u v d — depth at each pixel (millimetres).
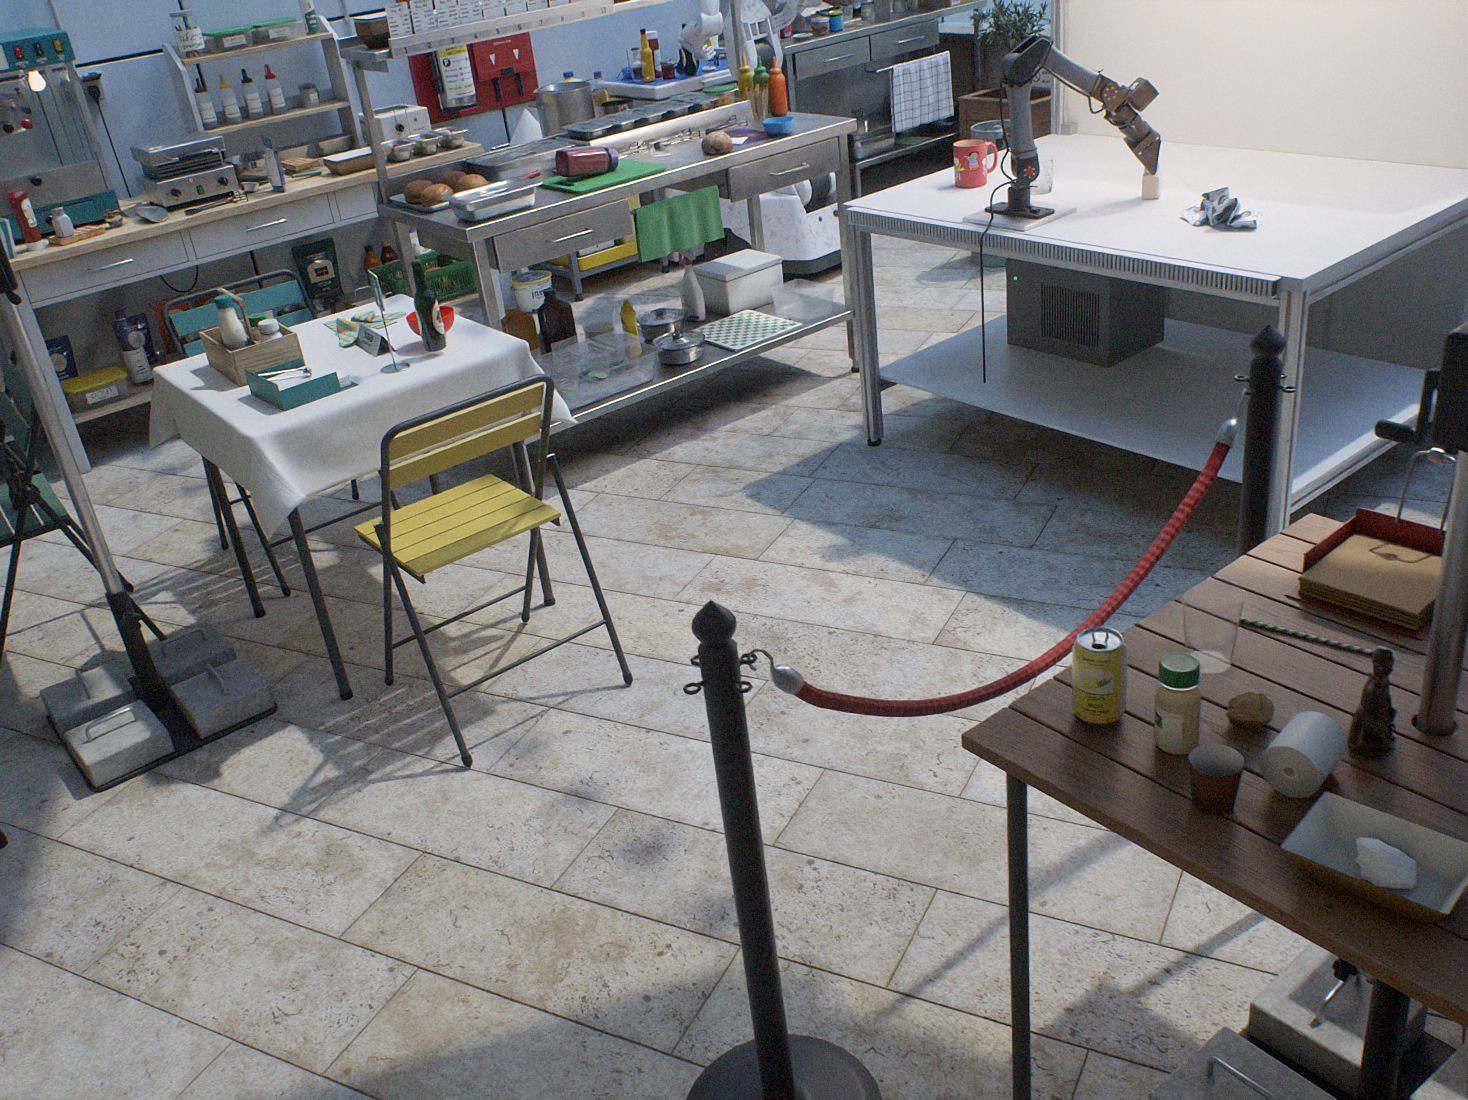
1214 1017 2180
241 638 3685
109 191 4884
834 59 6478
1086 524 3697
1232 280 3038
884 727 2980
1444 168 3572
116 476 4863
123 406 4948
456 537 3052
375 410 3098
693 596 3598
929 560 3622
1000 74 7198
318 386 3105
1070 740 1670
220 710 3238
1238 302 4327
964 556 3619
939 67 6902
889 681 3137
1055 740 1673
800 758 2916
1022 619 3307
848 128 4498
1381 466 3797
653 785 2893
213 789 3074
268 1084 2286
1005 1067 2142
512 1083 2228
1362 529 1979
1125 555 3524
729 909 2530
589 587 3710
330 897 2692
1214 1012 2189
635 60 6122
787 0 6262
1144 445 3555
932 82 6910
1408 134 3624
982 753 1686
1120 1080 2096
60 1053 2404
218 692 3285
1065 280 4058
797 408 4686
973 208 3767
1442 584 1522
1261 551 2020
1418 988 1280
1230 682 1738
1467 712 1629
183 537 4321
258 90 5547
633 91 6110
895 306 5533
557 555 3903
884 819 2707
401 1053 2313
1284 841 1470
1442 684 1570
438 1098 2218
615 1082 2205
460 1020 2364
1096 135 4387
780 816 2753
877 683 3135
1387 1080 1870
